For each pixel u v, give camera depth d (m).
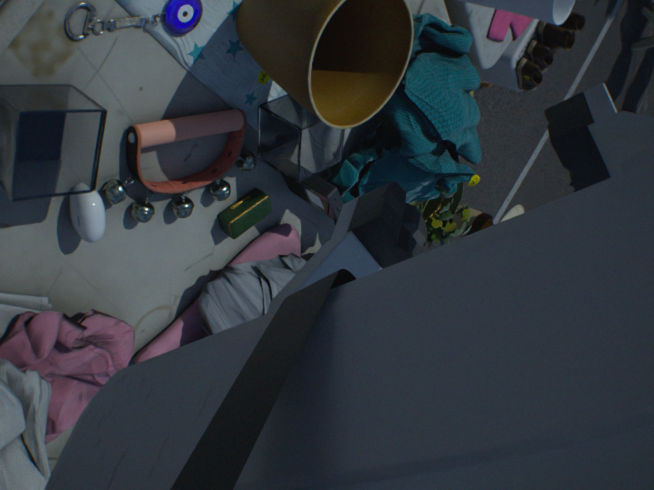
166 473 0.085
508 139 3.012
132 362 0.725
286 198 0.798
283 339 0.084
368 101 0.576
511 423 0.053
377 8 0.542
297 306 0.094
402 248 0.128
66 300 0.586
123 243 0.612
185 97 0.572
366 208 0.130
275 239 0.786
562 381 0.052
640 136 0.082
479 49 0.990
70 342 0.514
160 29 0.501
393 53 0.567
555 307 0.059
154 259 0.663
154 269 0.671
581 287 0.059
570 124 0.101
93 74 0.475
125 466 0.095
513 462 0.052
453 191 0.949
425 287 0.078
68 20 0.422
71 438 0.120
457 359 0.064
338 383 0.075
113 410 0.115
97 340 0.590
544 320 0.059
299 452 0.069
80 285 0.592
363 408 0.068
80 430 0.119
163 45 0.514
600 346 0.052
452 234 1.424
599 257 0.060
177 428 0.093
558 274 0.063
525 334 0.060
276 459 0.071
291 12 0.476
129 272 0.641
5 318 0.509
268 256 0.790
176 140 0.567
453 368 0.063
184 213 0.627
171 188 0.601
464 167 0.834
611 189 0.067
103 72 0.482
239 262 0.769
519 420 0.052
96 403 0.125
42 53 0.424
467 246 0.079
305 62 0.464
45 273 0.546
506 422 0.053
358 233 0.127
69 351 0.544
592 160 0.101
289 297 0.101
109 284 0.626
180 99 0.569
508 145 3.058
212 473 0.059
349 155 0.832
